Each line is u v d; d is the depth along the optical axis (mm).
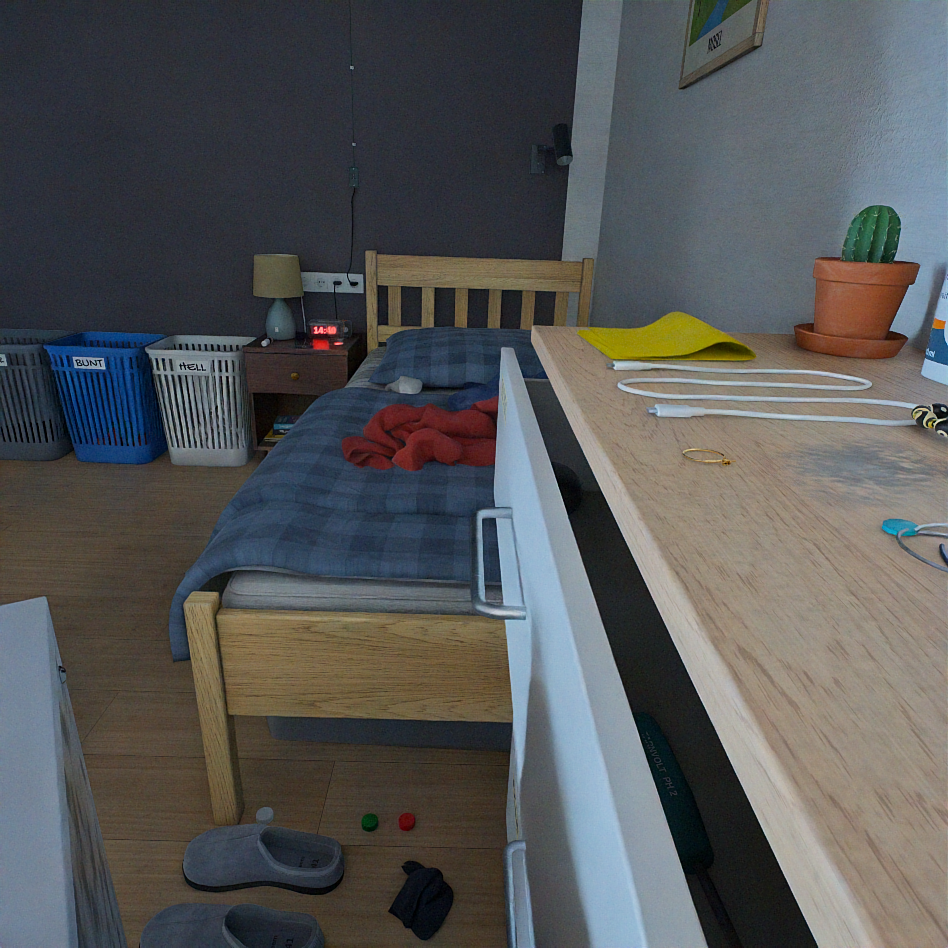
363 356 3014
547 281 2845
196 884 1094
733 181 1407
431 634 1069
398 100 2638
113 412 2743
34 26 2547
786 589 260
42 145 2697
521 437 524
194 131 2679
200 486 2648
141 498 2523
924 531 309
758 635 230
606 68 2597
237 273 2881
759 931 343
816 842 155
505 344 2298
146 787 1287
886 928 136
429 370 2187
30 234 2823
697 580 264
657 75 2011
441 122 2667
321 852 1151
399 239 2830
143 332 2974
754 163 1306
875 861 150
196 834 1196
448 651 1081
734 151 1406
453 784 1319
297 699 1117
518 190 2759
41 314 2945
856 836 156
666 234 1869
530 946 762
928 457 415
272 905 1080
